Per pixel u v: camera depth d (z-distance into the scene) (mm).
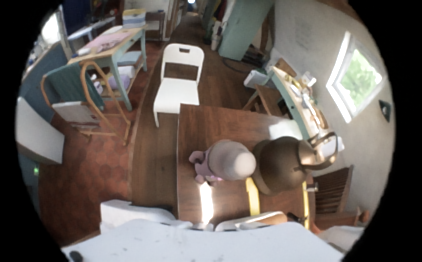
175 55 874
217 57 2328
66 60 630
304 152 209
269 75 1268
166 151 1063
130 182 810
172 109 923
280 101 1930
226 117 404
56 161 424
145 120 1147
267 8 1173
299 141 236
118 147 919
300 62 1563
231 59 2437
